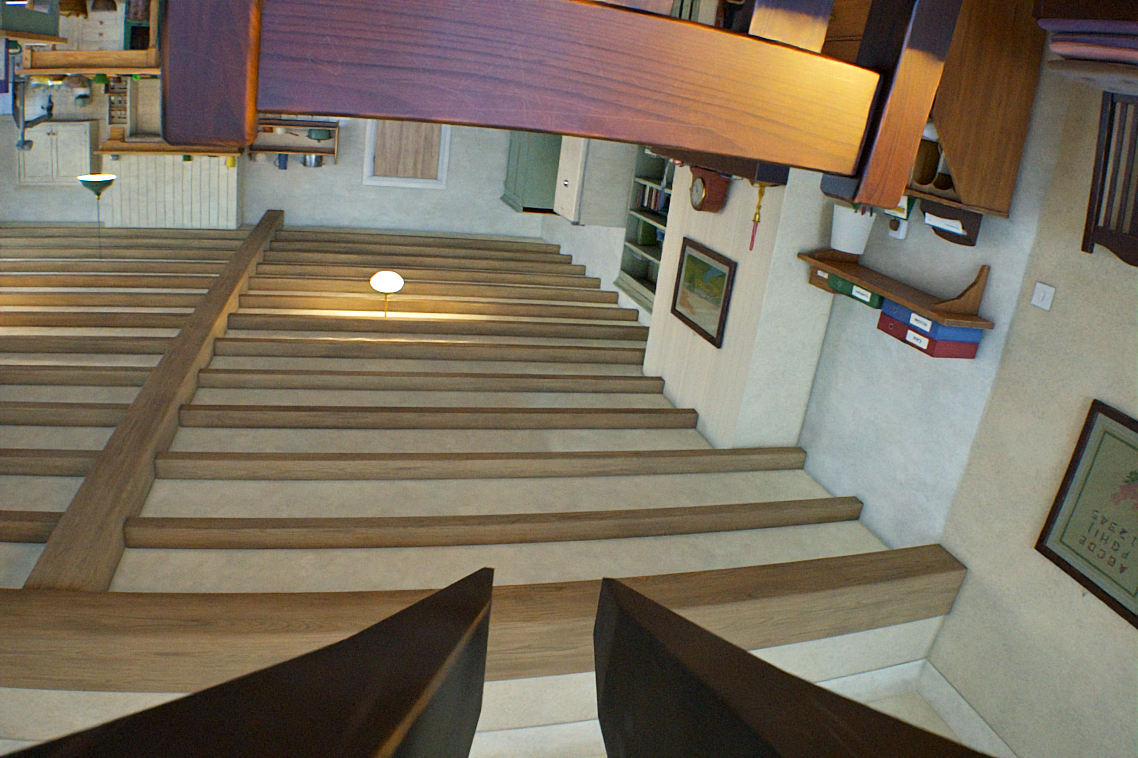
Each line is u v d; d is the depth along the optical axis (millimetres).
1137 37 1452
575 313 5964
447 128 8382
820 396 3713
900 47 376
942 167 2589
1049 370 2340
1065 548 2229
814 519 3288
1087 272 2173
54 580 1933
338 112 309
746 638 2434
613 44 332
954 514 2779
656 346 4739
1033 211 2390
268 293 5631
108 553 2223
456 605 79
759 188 3337
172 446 3179
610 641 89
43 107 6529
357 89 306
